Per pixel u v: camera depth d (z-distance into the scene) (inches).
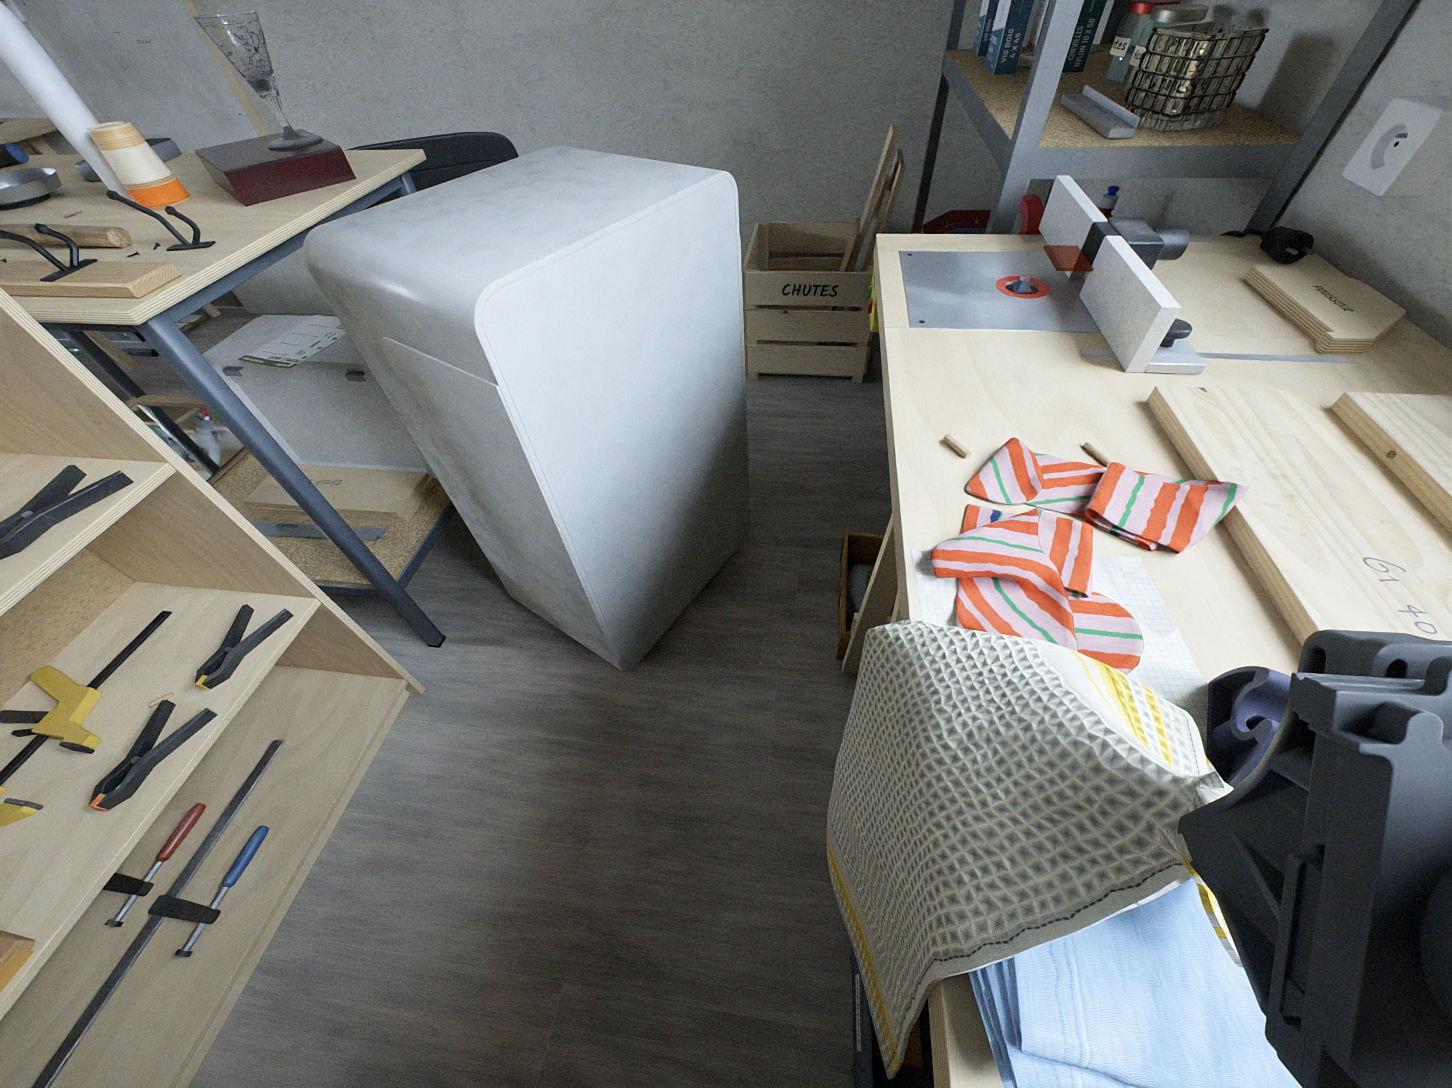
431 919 37.31
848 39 63.69
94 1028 31.96
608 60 68.08
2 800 29.06
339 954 36.23
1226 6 37.43
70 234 30.49
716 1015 33.40
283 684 46.46
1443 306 23.08
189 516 31.61
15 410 26.54
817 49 64.71
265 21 69.73
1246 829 6.59
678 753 44.09
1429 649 4.40
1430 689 4.10
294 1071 32.54
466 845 40.27
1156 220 43.58
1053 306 26.01
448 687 48.87
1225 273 27.51
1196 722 12.65
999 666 11.96
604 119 72.78
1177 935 9.19
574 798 42.14
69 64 74.66
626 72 68.73
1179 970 8.89
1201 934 9.15
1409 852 3.96
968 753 10.99
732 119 70.92
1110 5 53.63
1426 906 3.98
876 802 13.96
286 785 40.82
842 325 71.22
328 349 45.74
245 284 96.86
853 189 75.03
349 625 40.01
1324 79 29.50
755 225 77.96
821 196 76.18
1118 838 8.66
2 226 30.77
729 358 41.29
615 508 36.98
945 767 11.21
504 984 34.82
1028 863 9.42
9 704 32.85
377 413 48.91
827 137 71.01
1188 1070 8.00
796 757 43.48
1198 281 27.06
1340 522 15.53
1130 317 21.98
